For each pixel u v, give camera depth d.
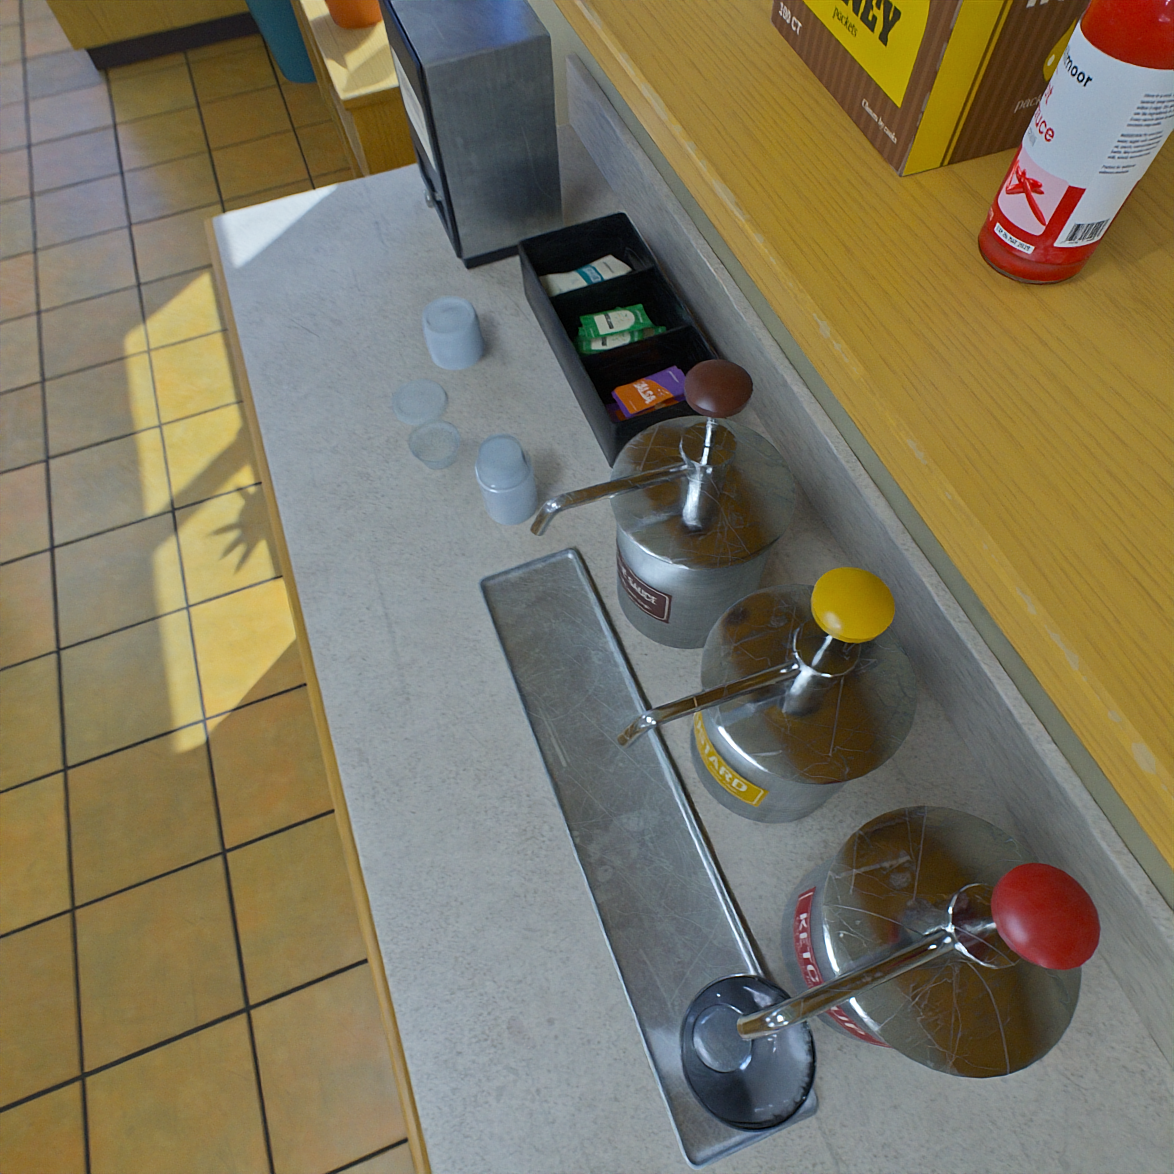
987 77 0.331
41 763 1.697
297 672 1.778
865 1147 0.595
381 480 0.911
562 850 0.706
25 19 3.208
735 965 0.654
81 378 2.237
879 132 0.367
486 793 0.733
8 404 2.200
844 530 0.821
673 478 0.620
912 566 0.721
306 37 2.623
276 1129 1.366
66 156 2.748
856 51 0.366
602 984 0.654
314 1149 1.350
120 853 1.600
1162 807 0.232
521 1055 0.632
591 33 0.449
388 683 0.790
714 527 0.637
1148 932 0.582
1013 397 0.300
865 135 0.378
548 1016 0.644
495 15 0.879
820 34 0.389
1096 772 0.604
